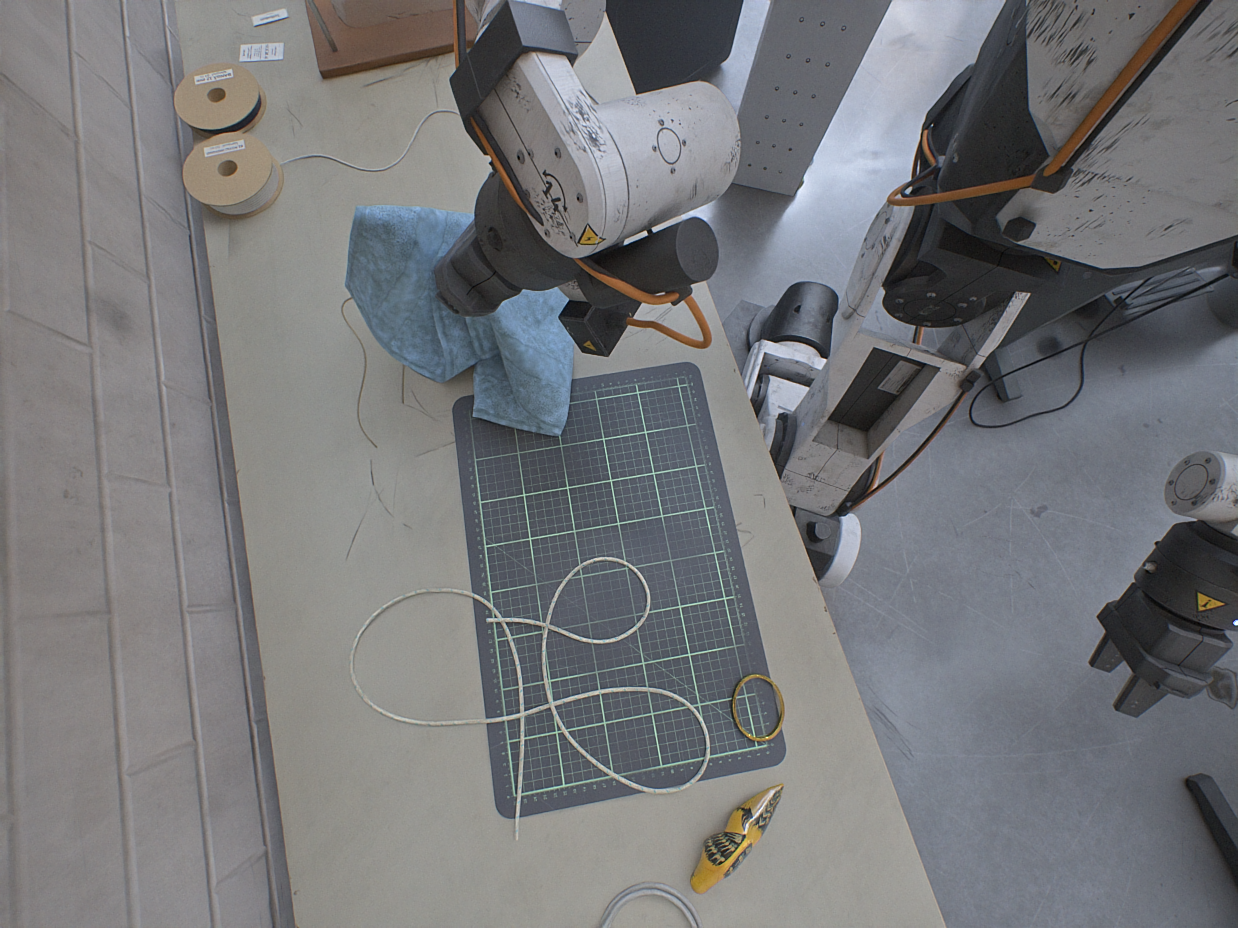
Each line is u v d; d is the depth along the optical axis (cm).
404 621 52.6
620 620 52.6
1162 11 22.4
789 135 139.5
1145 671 50.3
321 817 48.4
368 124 66.5
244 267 61.5
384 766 49.5
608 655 51.8
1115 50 24.3
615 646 52.0
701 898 47.4
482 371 57.4
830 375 62.3
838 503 75.6
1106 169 29.7
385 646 52.0
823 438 70.5
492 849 48.0
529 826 48.5
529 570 53.6
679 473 56.2
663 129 24.8
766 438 76.5
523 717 50.1
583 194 23.3
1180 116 25.5
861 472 71.5
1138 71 24.2
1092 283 113.1
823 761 50.2
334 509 55.1
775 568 54.4
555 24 22.3
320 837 48.0
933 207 52.5
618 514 55.1
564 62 22.5
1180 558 48.0
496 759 49.5
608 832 48.5
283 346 59.3
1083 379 145.9
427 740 50.1
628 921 46.9
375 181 64.6
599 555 54.1
